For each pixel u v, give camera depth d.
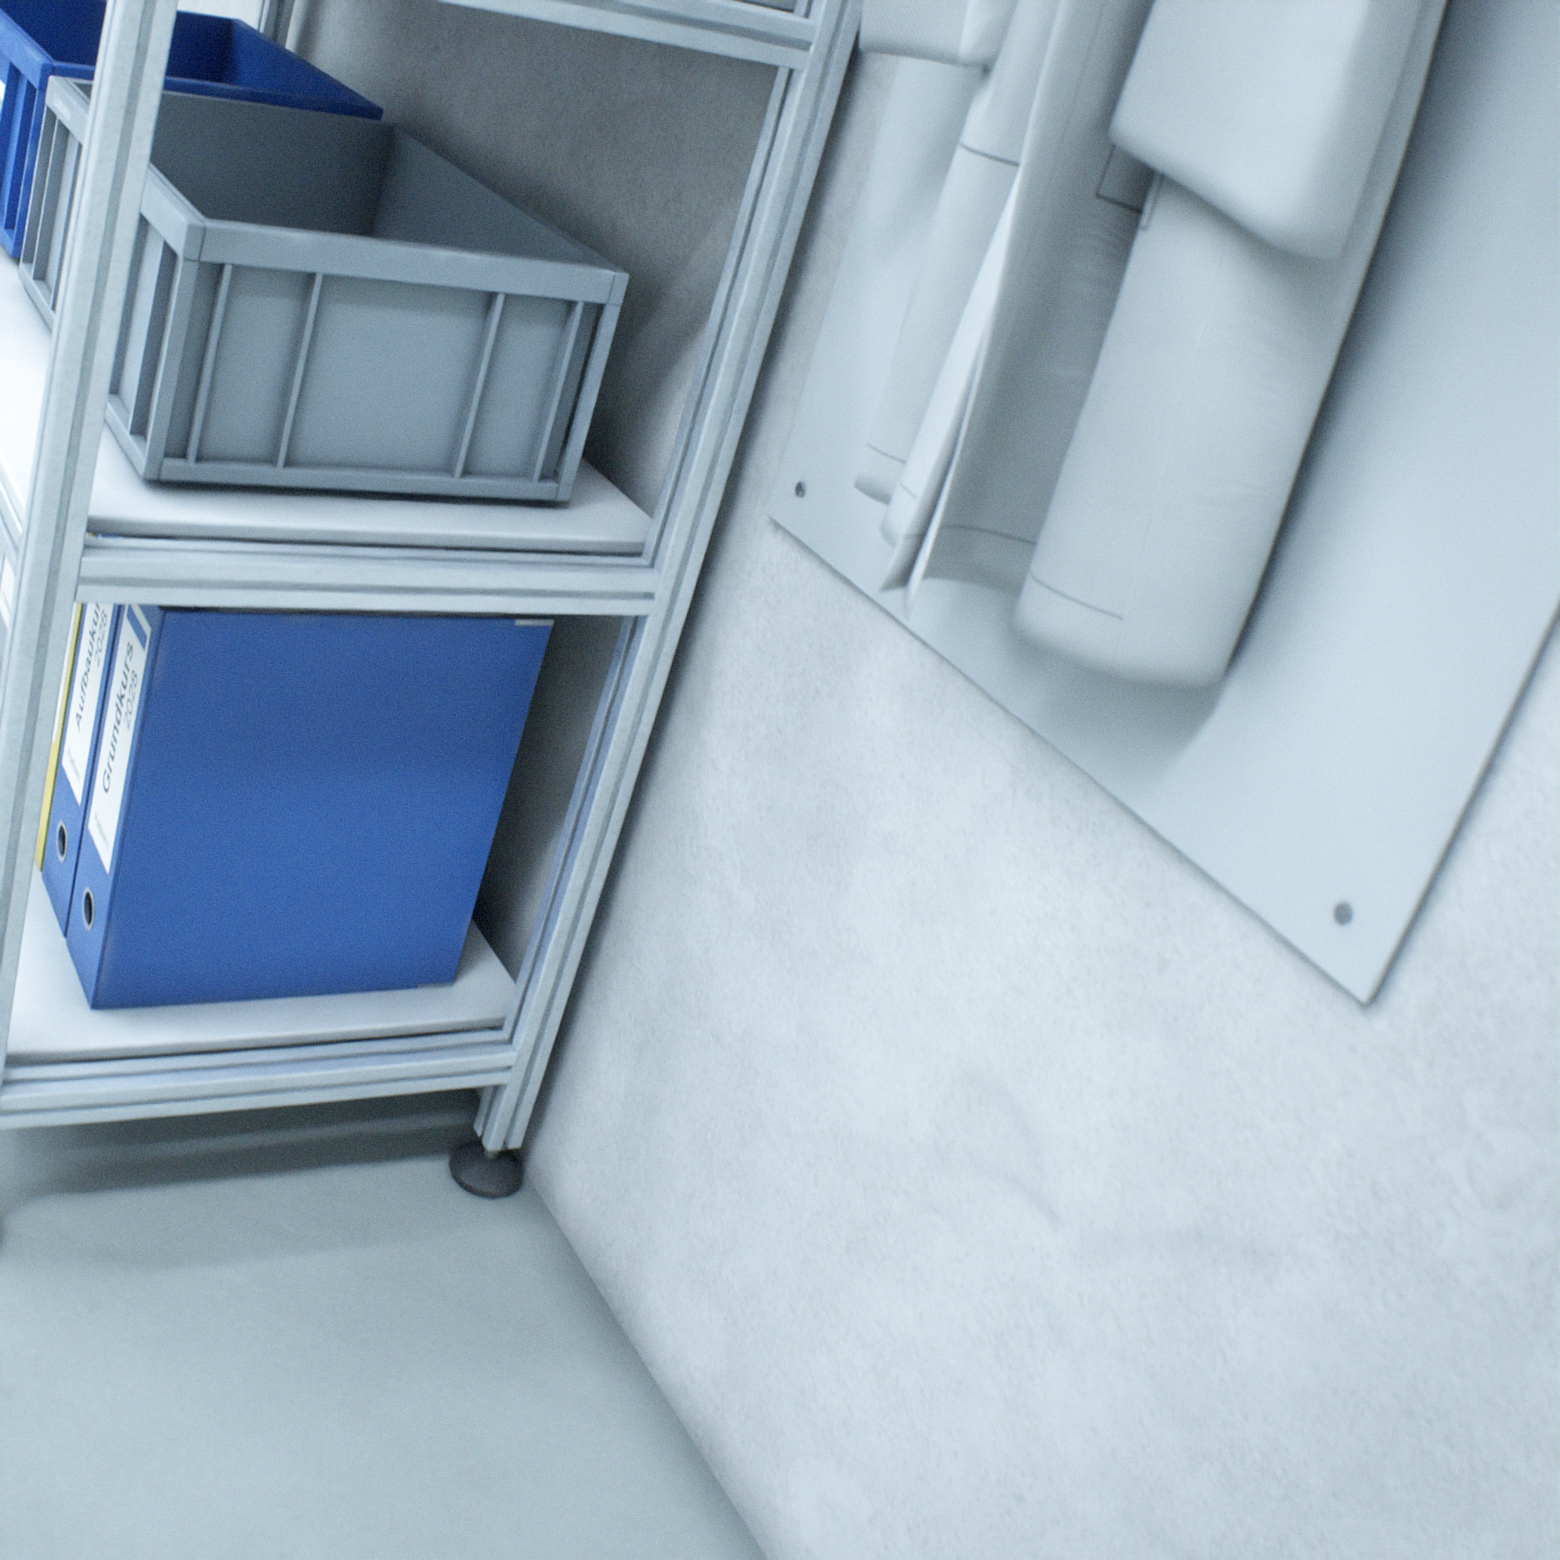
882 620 1.095
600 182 1.413
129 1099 1.238
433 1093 1.514
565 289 1.184
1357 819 0.778
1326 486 0.803
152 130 0.961
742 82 1.247
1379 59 0.676
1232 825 0.842
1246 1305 0.818
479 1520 1.119
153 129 0.962
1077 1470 0.903
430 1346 1.252
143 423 1.156
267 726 1.237
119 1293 1.233
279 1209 1.347
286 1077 1.285
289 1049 1.312
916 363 0.965
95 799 1.285
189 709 1.207
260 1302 1.256
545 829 1.446
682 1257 1.245
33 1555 1.021
